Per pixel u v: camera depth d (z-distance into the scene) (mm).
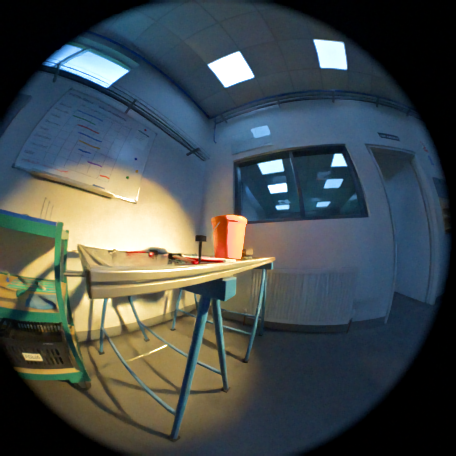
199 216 1842
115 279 107
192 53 718
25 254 259
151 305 1119
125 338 752
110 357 473
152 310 1118
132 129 921
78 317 526
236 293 1410
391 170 751
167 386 392
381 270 549
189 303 1576
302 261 1088
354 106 578
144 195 1136
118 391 236
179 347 811
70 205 578
